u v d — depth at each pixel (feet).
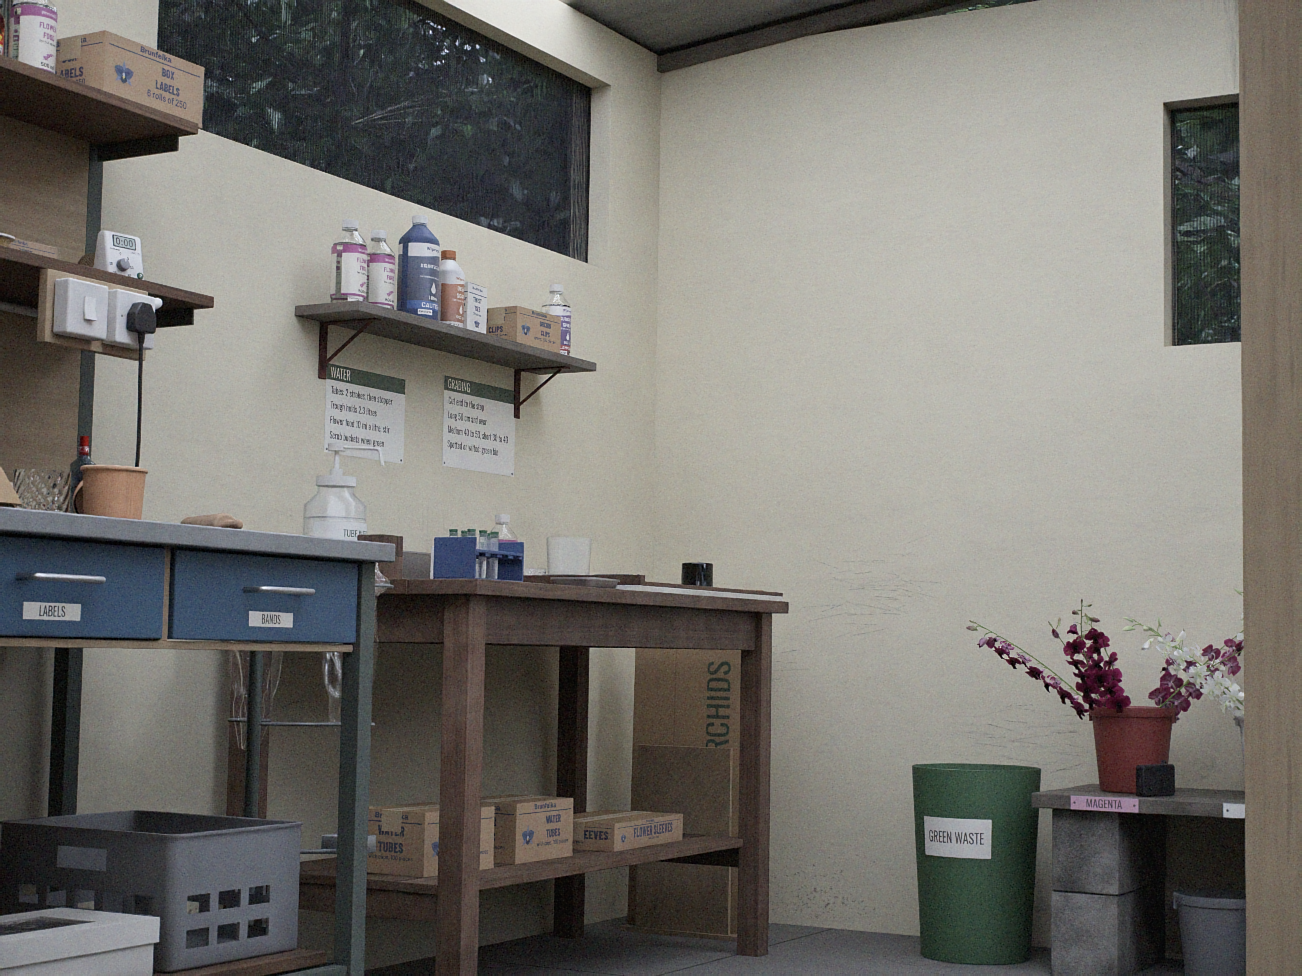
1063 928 14.381
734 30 17.821
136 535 8.884
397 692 14.518
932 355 16.724
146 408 12.351
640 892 16.314
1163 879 15.249
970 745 16.278
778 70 17.665
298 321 13.653
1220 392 15.521
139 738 12.222
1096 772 15.750
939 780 15.025
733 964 14.670
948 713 16.393
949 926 14.941
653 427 17.952
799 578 17.154
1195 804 13.908
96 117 11.104
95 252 10.888
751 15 17.626
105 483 9.726
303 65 14.094
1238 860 15.160
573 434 16.749
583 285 16.956
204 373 12.818
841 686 16.879
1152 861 14.989
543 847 13.385
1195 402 15.610
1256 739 0.925
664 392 17.963
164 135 11.469
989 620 16.287
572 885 15.893
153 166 12.463
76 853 10.574
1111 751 14.691
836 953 15.306
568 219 17.162
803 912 16.878
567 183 17.164
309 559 10.112
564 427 16.627
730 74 17.901
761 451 17.435
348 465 14.090
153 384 12.411
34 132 11.306
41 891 9.948
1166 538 15.633
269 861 10.162
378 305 13.534
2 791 11.270
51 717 11.604
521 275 16.115
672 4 17.196
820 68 17.463
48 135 11.398
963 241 16.672
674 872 16.176
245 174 13.216
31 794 11.456
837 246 17.239
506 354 15.202
